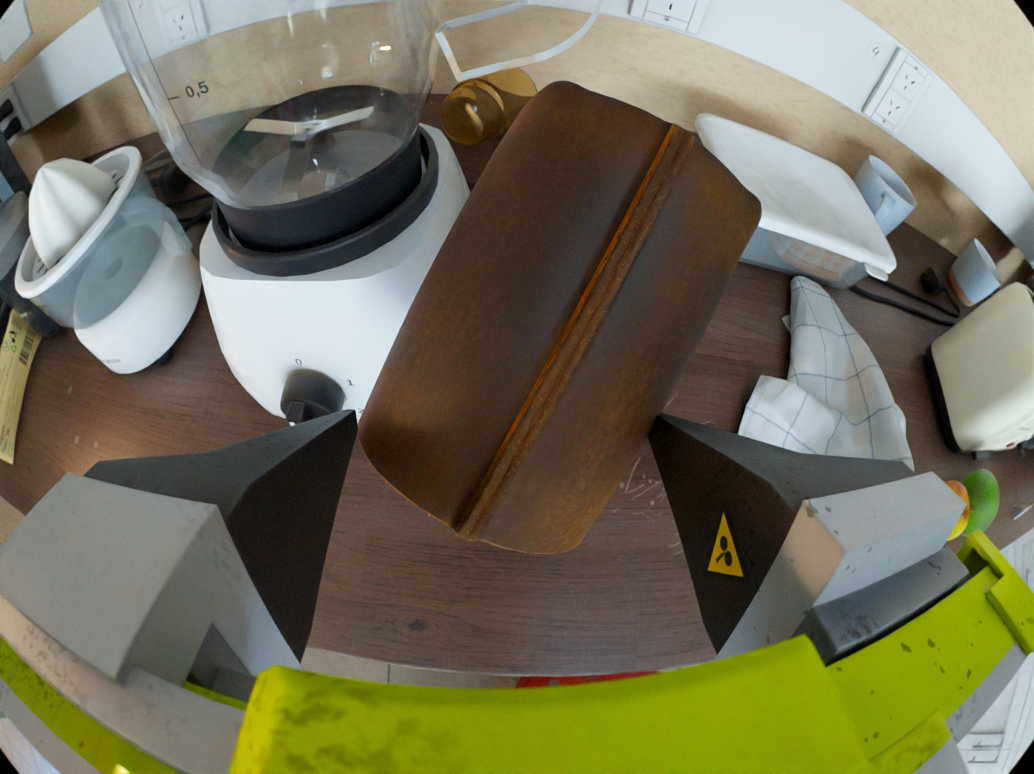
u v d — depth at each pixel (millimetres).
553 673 220
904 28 207
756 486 59
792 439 291
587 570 249
